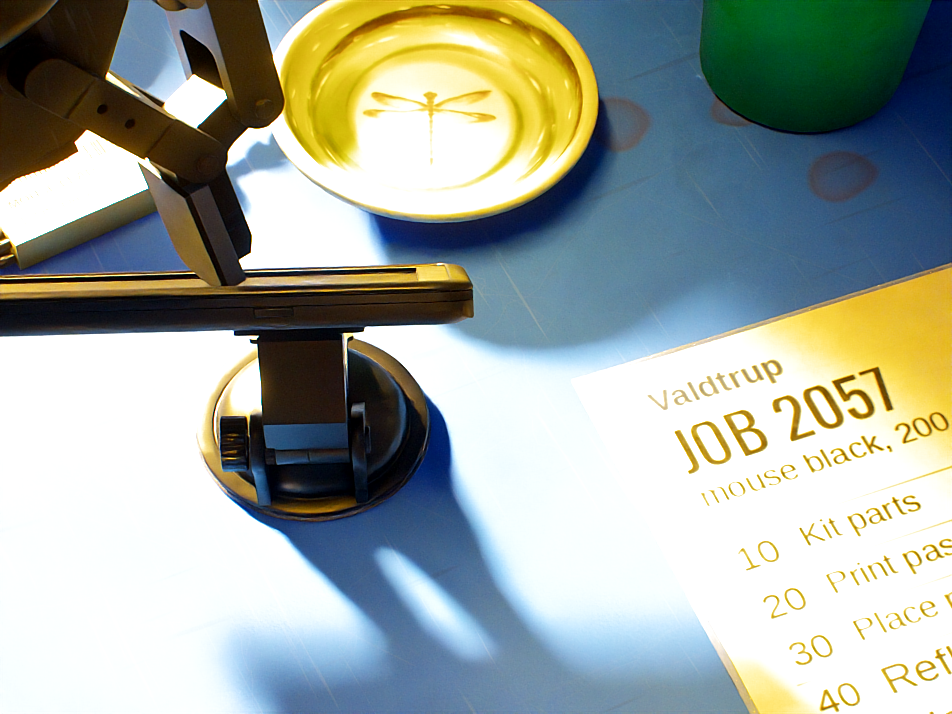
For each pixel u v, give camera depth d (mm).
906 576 676
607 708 654
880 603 671
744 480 691
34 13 496
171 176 584
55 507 683
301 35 743
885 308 722
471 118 747
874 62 726
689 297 725
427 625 666
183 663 659
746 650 663
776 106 745
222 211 596
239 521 682
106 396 702
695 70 770
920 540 682
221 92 578
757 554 678
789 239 737
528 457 695
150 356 710
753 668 660
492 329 717
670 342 716
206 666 659
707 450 695
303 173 718
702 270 730
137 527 680
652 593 673
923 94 767
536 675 659
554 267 729
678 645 665
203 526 681
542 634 666
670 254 733
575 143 726
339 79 751
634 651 664
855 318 720
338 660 660
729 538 681
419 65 757
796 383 708
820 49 714
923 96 766
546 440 698
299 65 743
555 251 732
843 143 756
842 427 700
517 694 656
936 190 747
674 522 683
